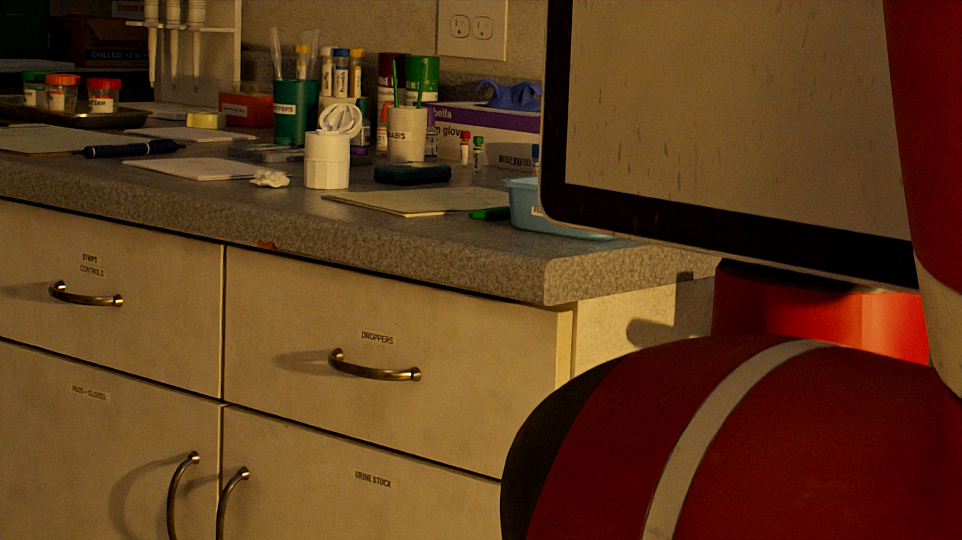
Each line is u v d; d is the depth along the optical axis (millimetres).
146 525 1845
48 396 1936
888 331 612
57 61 4018
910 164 394
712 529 494
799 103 611
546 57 697
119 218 1794
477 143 2008
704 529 496
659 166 658
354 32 2481
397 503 1611
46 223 1913
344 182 1832
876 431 485
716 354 545
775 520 483
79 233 1878
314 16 2529
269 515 1722
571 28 686
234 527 1757
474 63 2346
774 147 619
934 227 391
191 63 2620
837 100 599
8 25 4026
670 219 656
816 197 608
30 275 1939
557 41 692
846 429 491
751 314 616
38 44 4095
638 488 516
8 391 1983
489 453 1535
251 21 2613
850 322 606
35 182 1877
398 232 1557
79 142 2101
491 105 2183
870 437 485
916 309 621
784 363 530
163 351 1805
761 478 493
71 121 2293
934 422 469
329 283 1644
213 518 1776
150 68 2602
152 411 1824
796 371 524
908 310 617
